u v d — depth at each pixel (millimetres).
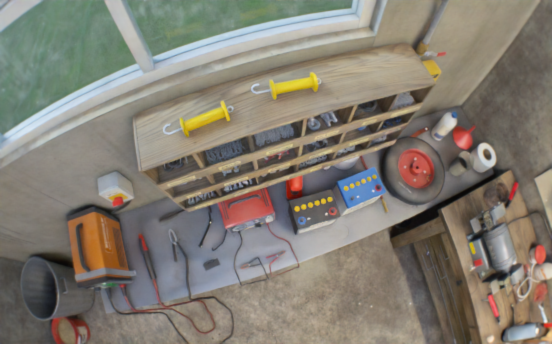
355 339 1876
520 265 968
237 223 1267
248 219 1273
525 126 1169
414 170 1433
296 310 1970
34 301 1514
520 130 1217
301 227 1243
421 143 1480
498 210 1043
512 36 1006
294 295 2009
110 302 1234
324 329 1913
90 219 1168
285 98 813
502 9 793
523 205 1287
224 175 1045
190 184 1043
